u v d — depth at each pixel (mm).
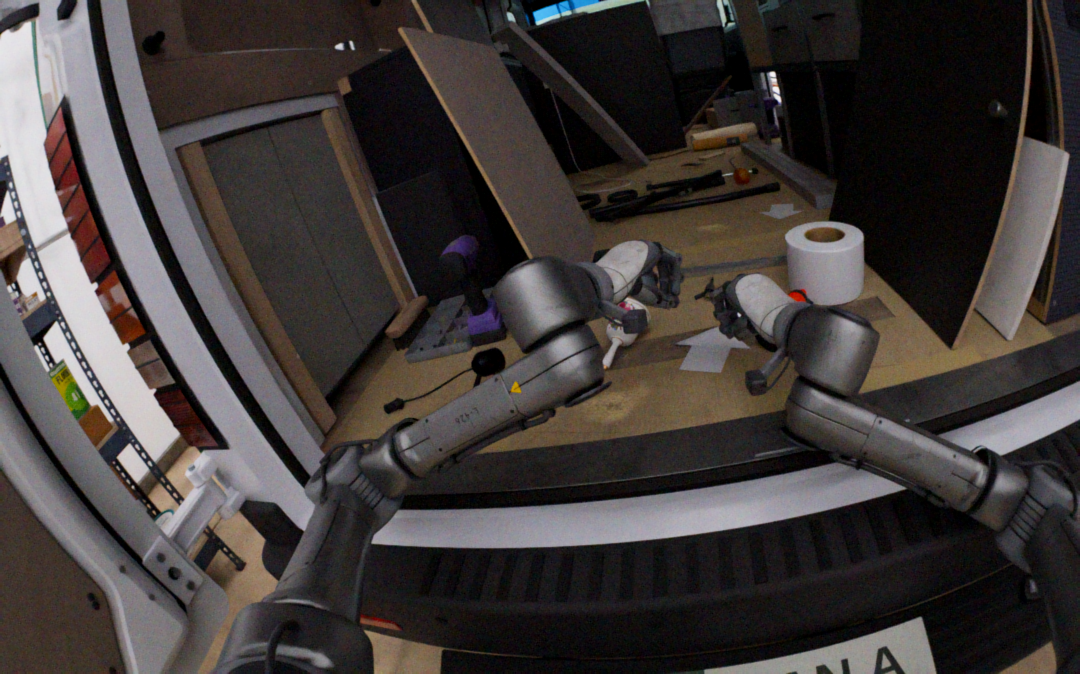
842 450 382
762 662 464
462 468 656
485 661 598
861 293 701
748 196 1336
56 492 291
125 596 339
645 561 512
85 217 399
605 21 2104
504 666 581
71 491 347
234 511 657
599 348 427
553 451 633
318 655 215
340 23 1238
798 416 399
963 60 394
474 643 595
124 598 336
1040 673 302
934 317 546
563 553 557
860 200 800
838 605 424
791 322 451
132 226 451
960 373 459
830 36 919
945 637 352
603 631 502
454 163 1096
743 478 494
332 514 405
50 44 261
